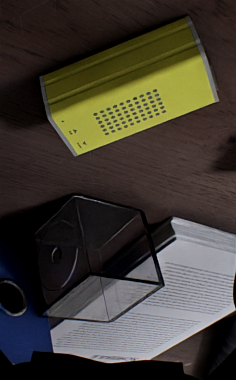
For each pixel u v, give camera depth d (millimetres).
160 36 358
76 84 360
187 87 359
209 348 927
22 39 349
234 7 363
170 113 376
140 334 737
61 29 349
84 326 675
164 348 802
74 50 364
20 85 379
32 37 349
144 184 504
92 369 117
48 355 121
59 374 115
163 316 703
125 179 492
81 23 348
